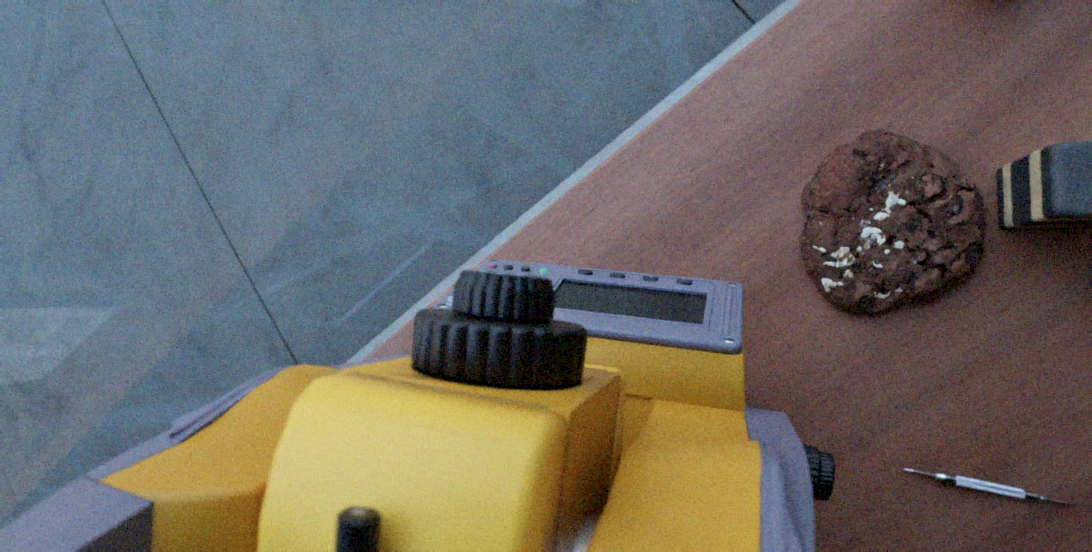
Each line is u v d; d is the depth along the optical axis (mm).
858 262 292
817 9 315
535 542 100
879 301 292
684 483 123
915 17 299
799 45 318
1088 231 272
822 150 314
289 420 114
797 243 317
